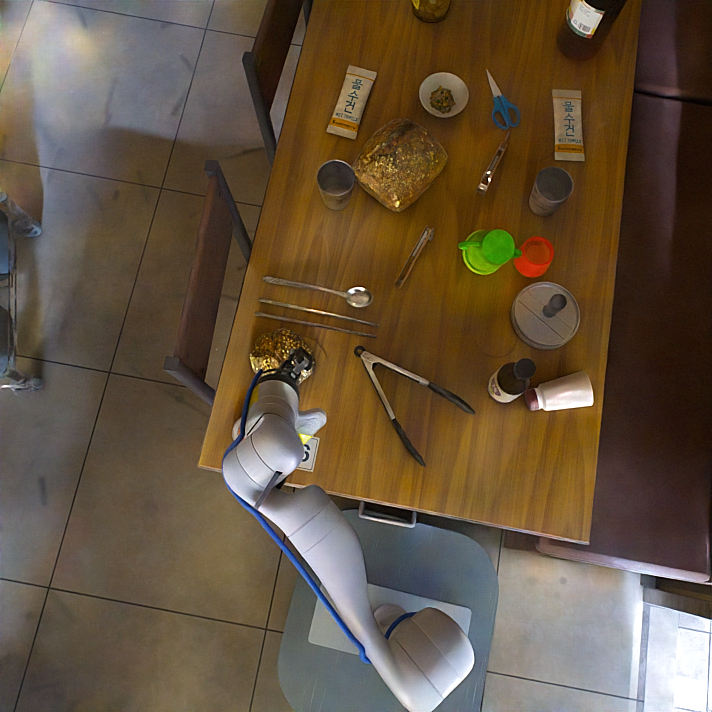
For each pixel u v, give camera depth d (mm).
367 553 1503
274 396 914
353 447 1142
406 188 1201
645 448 1431
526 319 1197
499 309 1213
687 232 1561
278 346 1140
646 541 1382
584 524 1122
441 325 1202
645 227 1561
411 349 1189
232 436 1131
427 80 1300
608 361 1477
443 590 1488
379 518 1195
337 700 1425
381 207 1257
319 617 1456
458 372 1181
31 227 1920
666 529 1389
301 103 1307
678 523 1393
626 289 1521
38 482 1808
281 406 894
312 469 1130
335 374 1173
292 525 778
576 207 1269
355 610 764
